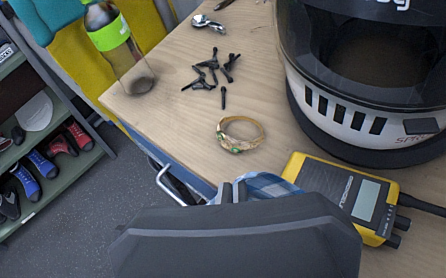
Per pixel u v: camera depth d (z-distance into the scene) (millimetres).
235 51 416
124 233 105
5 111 1467
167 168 380
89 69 870
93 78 887
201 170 281
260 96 318
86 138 1474
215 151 292
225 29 460
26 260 1107
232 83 365
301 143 235
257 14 463
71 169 1389
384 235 104
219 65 411
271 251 66
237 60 397
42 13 528
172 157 331
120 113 442
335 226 64
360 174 150
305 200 84
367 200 131
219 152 288
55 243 1140
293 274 51
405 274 88
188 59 467
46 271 1014
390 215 111
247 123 298
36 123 1269
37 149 1628
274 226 77
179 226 97
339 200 147
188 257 77
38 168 1435
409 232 106
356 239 60
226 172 262
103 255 987
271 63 351
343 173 161
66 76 1240
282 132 260
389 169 152
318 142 213
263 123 284
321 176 173
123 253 103
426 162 130
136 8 917
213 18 533
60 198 1390
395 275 93
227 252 74
